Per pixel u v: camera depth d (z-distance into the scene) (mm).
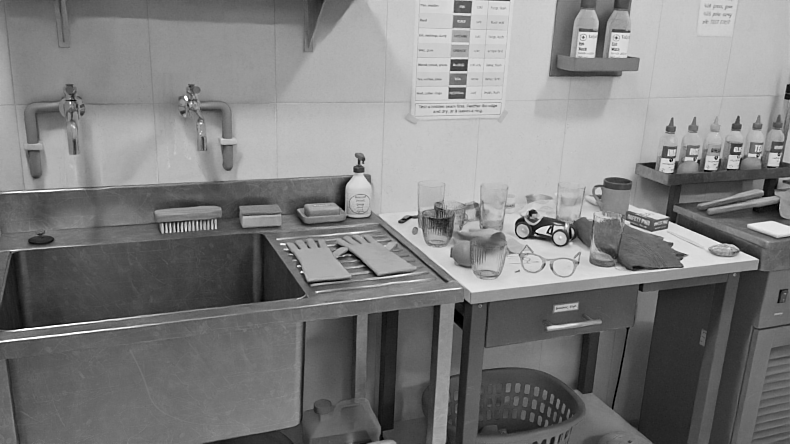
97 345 1378
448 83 2185
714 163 2483
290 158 2072
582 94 2373
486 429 2302
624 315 1912
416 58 2124
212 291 1937
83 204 1884
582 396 2656
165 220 1883
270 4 1933
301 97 2034
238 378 1553
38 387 1402
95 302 1833
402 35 2091
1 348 1316
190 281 1908
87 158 1877
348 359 2335
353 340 2273
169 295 1897
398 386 2437
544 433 2073
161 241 1852
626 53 2285
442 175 2268
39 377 1397
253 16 1926
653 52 2428
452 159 2265
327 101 2064
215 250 1910
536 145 2364
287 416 1626
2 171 1813
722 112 2611
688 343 2365
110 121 1872
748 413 2204
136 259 1842
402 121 2166
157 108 1904
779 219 2215
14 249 1737
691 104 2549
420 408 2497
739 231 2092
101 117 1861
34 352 1339
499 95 2260
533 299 1786
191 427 1548
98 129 1867
